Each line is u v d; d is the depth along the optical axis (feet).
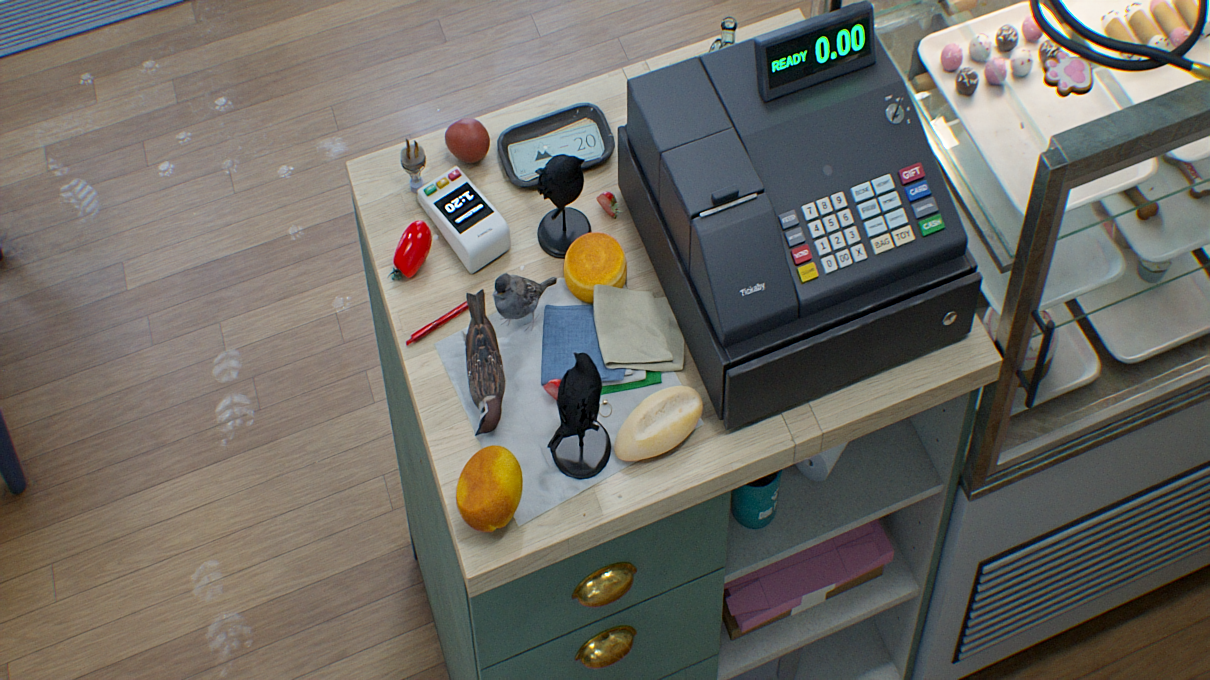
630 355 6.892
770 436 6.692
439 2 13.133
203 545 10.094
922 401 6.854
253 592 9.881
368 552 10.026
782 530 7.595
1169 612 9.604
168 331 11.142
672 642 7.448
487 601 6.573
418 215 7.503
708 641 7.586
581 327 7.012
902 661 8.910
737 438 6.691
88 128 12.376
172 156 12.166
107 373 10.938
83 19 13.097
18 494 10.368
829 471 7.649
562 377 6.848
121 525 10.202
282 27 13.008
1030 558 8.312
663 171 6.750
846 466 7.800
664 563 6.947
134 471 10.448
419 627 9.700
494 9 13.060
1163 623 9.562
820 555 8.281
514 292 6.845
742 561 7.501
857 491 7.713
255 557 10.030
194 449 10.537
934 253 6.664
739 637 8.232
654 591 7.071
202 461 10.478
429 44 12.831
